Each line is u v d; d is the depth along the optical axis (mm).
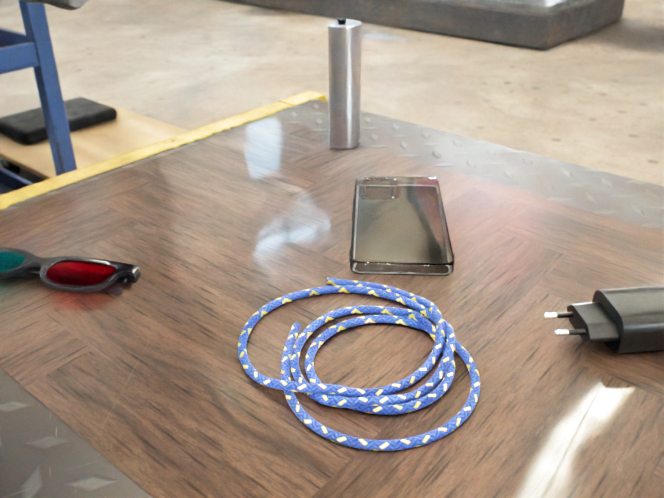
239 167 696
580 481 337
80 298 485
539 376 407
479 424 372
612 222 582
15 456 356
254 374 402
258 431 369
